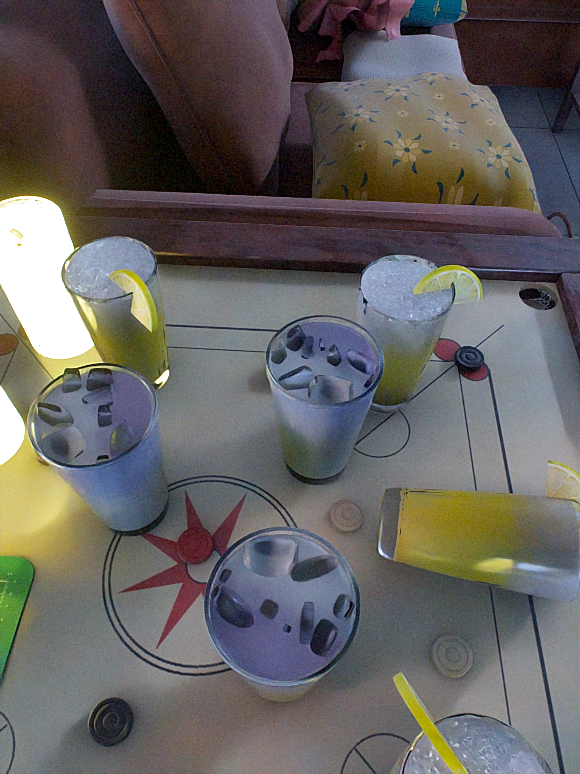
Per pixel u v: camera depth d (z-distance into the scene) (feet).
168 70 2.842
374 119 3.329
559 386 2.010
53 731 1.386
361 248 2.339
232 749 1.368
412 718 1.409
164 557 1.640
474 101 3.536
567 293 2.206
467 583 1.604
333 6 4.757
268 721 1.403
